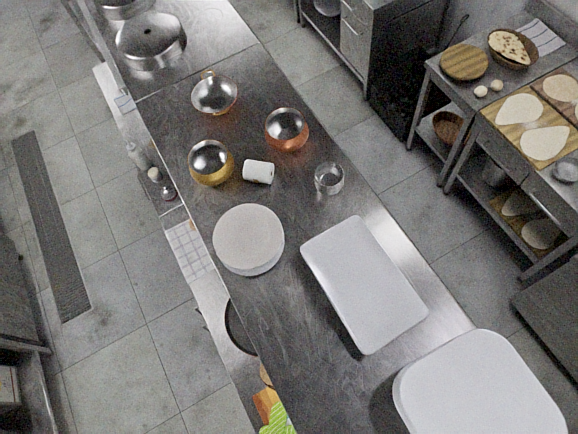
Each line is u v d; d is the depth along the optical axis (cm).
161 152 131.5
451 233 272.7
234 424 237.0
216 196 122.5
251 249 106.8
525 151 194.6
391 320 98.6
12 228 309.3
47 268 293.2
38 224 308.6
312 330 103.1
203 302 181.9
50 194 321.3
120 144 333.1
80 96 360.5
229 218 111.0
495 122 203.9
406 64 302.6
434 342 98.9
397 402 89.4
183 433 237.7
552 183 189.1
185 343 259.6
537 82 211.6
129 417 244.3
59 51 388.3
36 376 240.3
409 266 107.5
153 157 218.6
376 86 305.8
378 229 112.8
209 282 185.6
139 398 248.3
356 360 99.0
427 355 88.4
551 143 195.0
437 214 279.4
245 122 133.3
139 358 258.5
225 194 122.5
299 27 369.4
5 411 230.6
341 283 103.6
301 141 122.1
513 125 202.1
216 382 247.7
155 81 145.1
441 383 86.6
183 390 247.7
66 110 355.1
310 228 115.0
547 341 224.3
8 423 230.7
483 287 255.6
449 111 270.5
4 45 400.0
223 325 176.6
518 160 199.6
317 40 360.3
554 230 233.1
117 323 269.6
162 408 244.6
